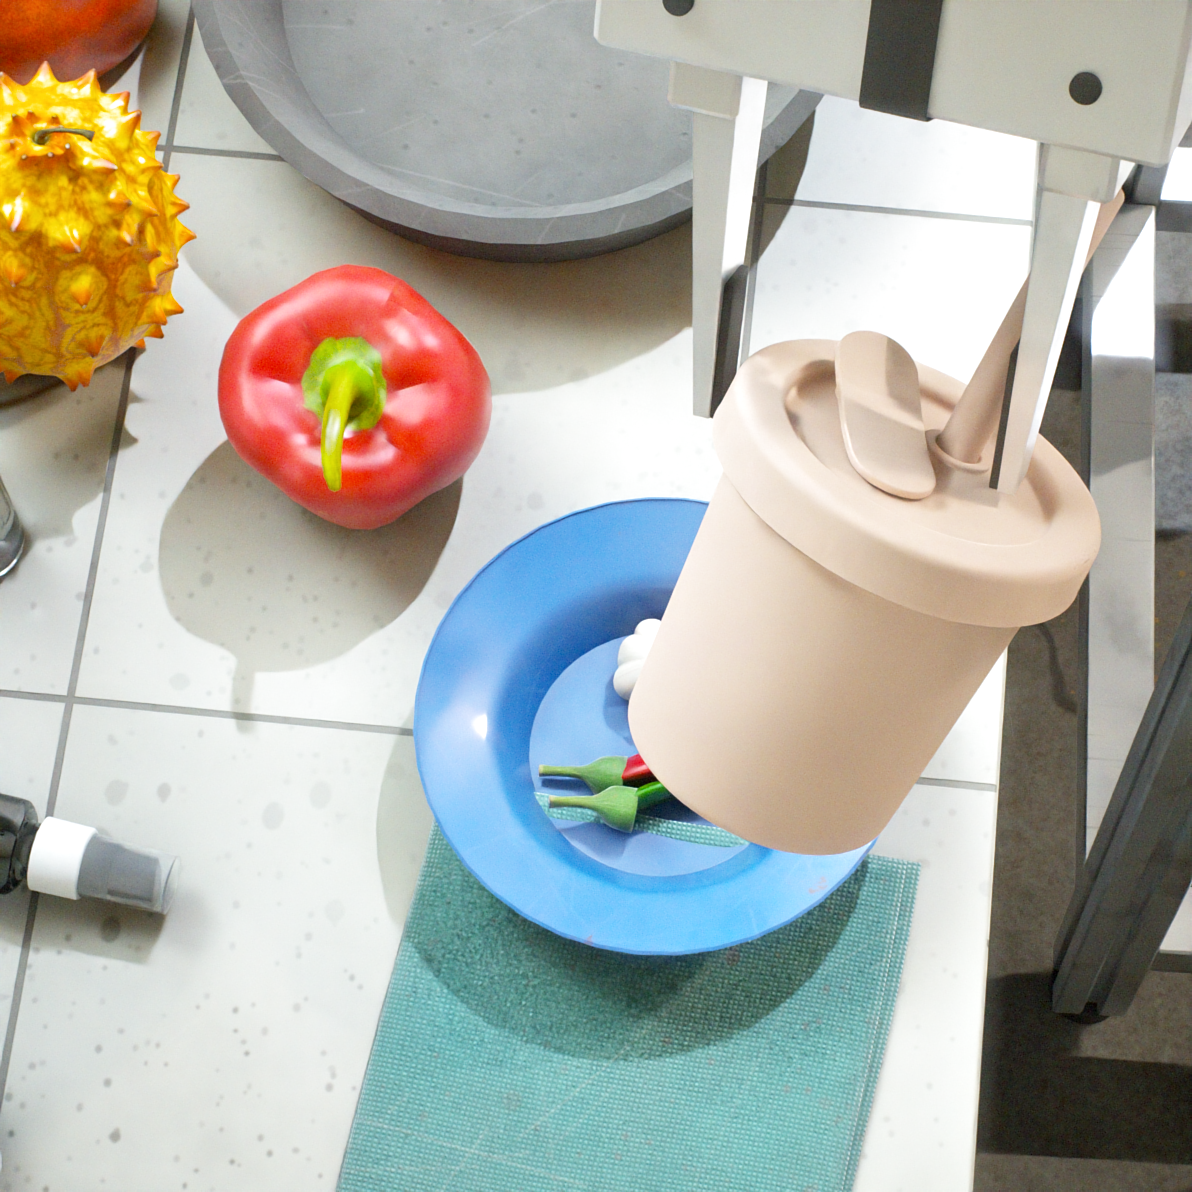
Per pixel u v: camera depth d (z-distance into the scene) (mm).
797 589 674
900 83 628
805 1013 1007
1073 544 683
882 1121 998
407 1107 999
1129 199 1874
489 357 1098
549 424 1088
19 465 1085
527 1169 991
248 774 1043
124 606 1065
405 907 1025
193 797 1040
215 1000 1015
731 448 677
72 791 1041
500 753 1024
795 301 1104
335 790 1040
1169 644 1915
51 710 1052
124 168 1000
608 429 1087
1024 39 616
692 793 706
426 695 1018
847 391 692
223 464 1084
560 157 1101
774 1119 995
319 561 1070
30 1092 1004
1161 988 1836
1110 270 1851
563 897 995
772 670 685
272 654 1058
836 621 674
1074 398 1976
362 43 1119
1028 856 1867
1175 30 605
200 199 1122
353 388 1014
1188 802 1503
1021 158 1124
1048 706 1901
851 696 683
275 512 1077
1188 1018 1830
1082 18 610
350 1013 1013
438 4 1125
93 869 1006
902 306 1103
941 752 1043
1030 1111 1811
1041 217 653
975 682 696
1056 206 651
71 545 1074
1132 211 1865
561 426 1088
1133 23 607
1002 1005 1834
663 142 1103
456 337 1029
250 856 1032
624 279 1108
